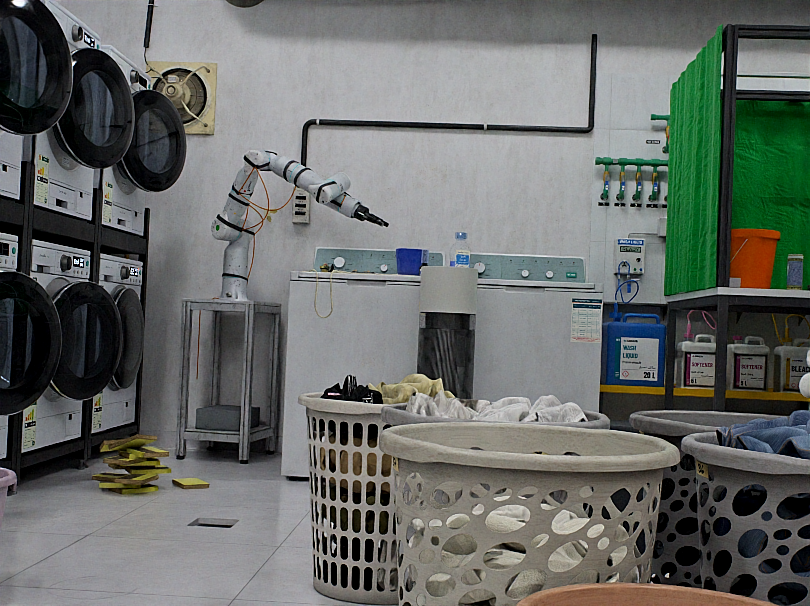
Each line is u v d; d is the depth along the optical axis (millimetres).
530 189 5328
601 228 5294
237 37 5437
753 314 5239
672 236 4377
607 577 1472
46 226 3992
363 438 2490
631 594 1421
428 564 1517
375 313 4402
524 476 1436
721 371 3594
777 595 1678
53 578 2637
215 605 2453
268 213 5401
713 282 3613
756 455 1544
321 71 5406
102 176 4620
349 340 4406
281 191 5404
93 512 3535
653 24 5310
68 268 4174
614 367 4889
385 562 2506
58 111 3591
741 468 1561
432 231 5353
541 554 1442
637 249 5192
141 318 5042
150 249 5438
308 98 5407
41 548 2965
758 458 1540
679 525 2234
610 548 1470
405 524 1571
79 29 4185
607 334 4914
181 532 3268
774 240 4180
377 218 5018
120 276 4878
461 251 4745
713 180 3633
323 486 2786
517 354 4363
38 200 3928
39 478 4206
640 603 1419
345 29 5404
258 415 5231
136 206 5085
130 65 4908
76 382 4086
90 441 4561
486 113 5350
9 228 4534
